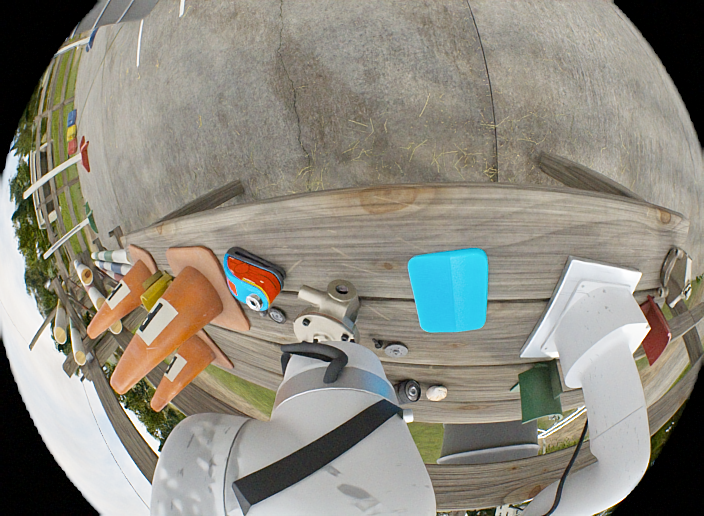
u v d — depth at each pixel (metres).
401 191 0.223
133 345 0.243
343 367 0.116
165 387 0.435
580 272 0.182
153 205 1.342
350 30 0.550
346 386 0.104
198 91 0.791
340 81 0.673
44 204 1.121
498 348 0.289
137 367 0.231
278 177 0.944
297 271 0.316
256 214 0.287
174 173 1.109
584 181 0.359
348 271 0.291
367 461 0.061
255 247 0.318
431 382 0.372
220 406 0.606
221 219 0.311
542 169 0.604
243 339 0.489
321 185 0.912
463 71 0.541
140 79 0.773
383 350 0.354
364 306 0.314
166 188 1.198
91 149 1.383
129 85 0.806
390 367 0.376
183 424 0.063
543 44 0.350
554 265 0.203
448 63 0.541
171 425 40.965
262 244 0.310
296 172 0.911
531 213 0.188
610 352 0.122
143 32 0.518
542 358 0.275
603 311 0.149
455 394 0.378
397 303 0.298
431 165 0.754
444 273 0.246
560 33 0.273
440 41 0.501
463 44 0.482
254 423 0.078
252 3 0.495
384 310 0.308
